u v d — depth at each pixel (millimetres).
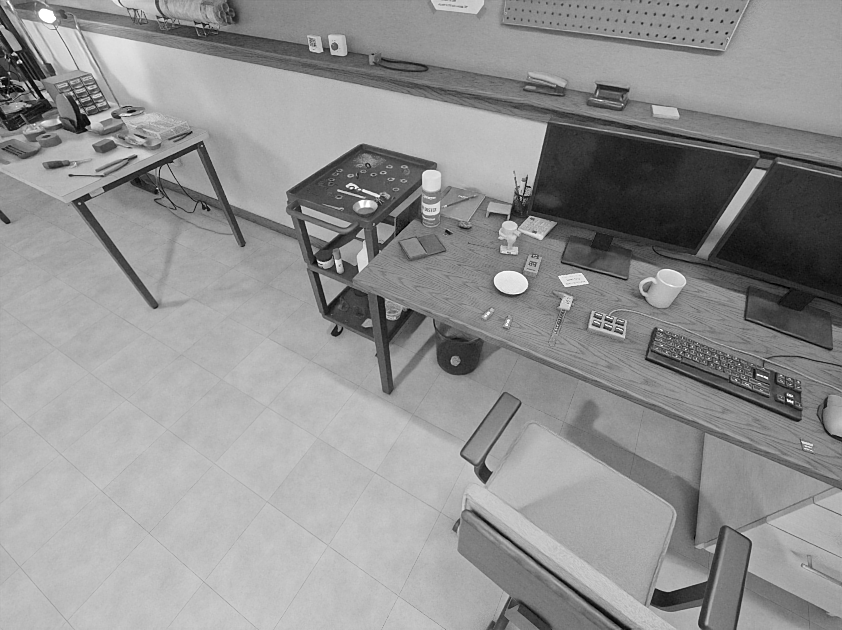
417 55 1582
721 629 721
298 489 1539
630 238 1246
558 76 1381
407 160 1667
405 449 1649
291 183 2291
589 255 1339
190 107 2299
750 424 926
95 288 2323
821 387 995
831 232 970
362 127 1772
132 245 2606
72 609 1277
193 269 2438
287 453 1638
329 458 1623
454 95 1451
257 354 1989
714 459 1507
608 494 1085
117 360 1964
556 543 551
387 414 1760
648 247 1388
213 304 2230
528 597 701
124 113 2110
